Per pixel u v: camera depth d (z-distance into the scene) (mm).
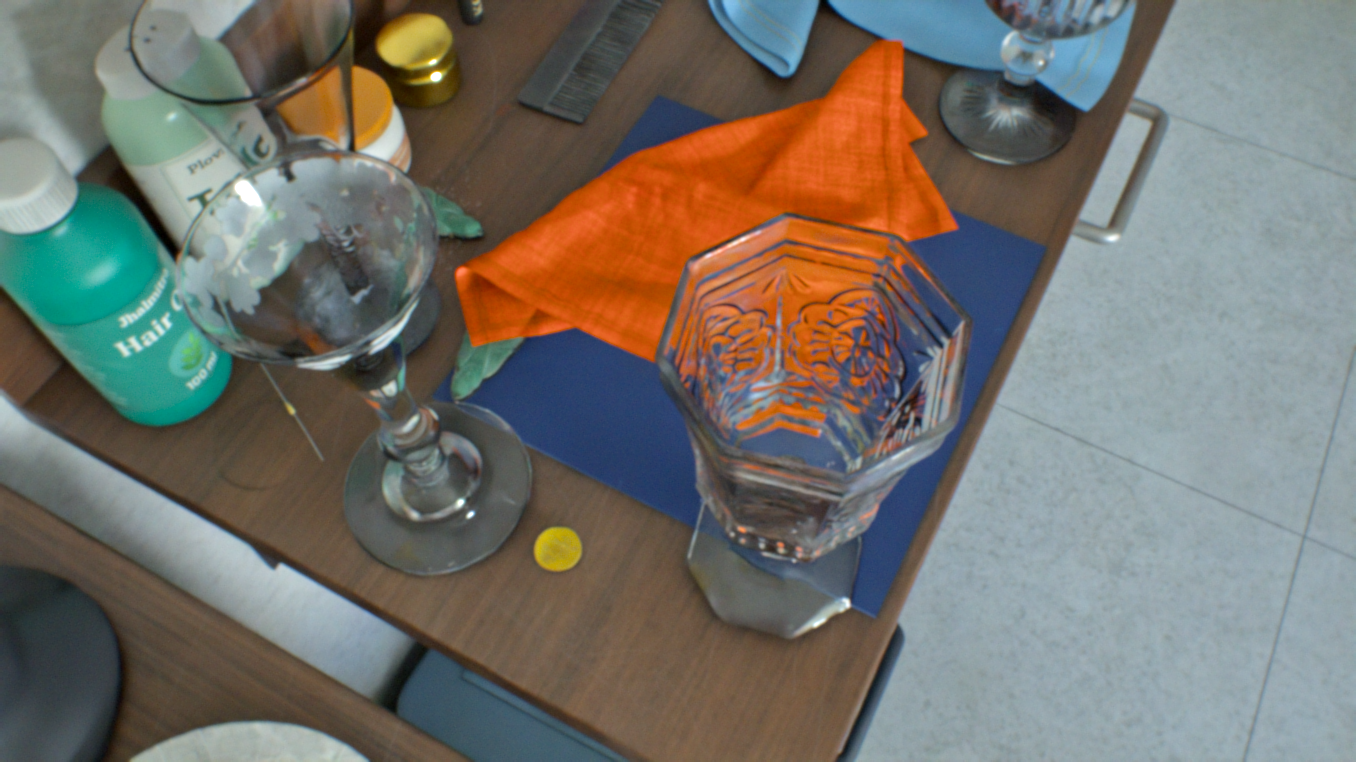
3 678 389
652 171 532
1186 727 1199
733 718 420
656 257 524
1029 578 1286
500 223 542
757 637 436
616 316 508
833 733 417
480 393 490
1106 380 1421
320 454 478
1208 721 1202
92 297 403
